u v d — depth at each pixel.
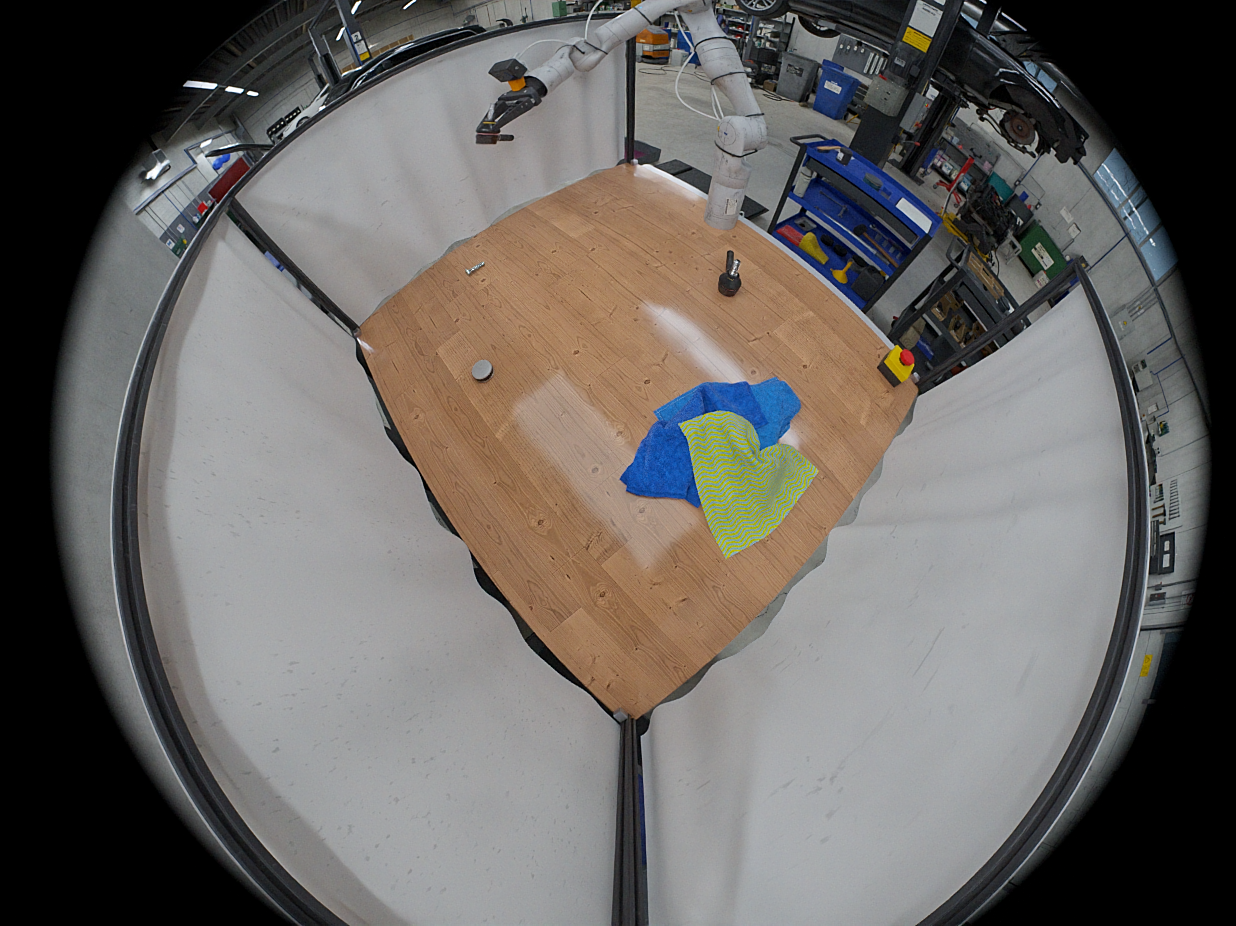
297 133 0.182
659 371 0.638
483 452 0.595
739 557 0.549
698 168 2.197
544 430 0.606
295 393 0.323
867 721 0.186
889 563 0.361
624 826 0.200
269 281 0.336
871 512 0.519
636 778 0.298
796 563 0.545
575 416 0.613
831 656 0.310
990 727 0.074
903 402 0.632
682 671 0.497
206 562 0.089
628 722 0.442
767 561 0.547
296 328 0.384
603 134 0.713
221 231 0.171
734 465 0.560
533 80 0.371
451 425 0.609
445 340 0.661
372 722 0.148
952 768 0.076
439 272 0.721
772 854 0.107
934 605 0.228
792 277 0.717
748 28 2.987
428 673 0.249
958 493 0.306
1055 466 0.147
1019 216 1.998
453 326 0.671
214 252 0.151
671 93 2.920
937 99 1.247
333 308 0.566
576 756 0.298
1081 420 0.124
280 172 0.226
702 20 0.286
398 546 0.358
